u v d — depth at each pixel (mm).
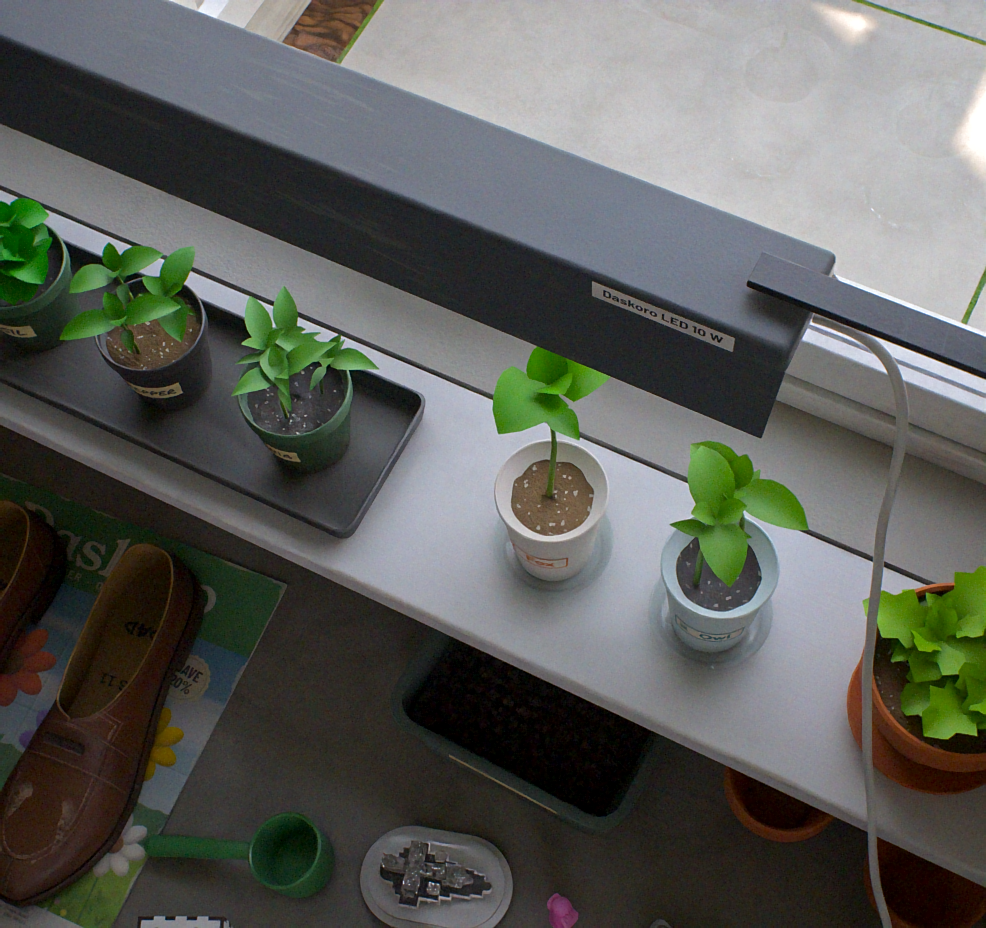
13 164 1282
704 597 1003
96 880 1236
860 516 1110
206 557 1350
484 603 1097
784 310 695
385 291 1211
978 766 947
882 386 1083
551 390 904
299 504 1134
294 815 1209
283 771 1270
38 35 785
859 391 1102
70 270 1166
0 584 1320
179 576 1272
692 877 1217
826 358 1086
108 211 1257
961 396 1058
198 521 1369
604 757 1206
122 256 1087
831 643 1071
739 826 1232
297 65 768
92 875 1237
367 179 737
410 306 1204
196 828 1253
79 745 1214
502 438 1151
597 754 1198
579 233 718
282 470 1146
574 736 1207
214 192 786
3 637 1293
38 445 1409
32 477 1396
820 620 1079
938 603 961
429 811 1249
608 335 730
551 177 732
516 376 916
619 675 1069
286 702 1294
